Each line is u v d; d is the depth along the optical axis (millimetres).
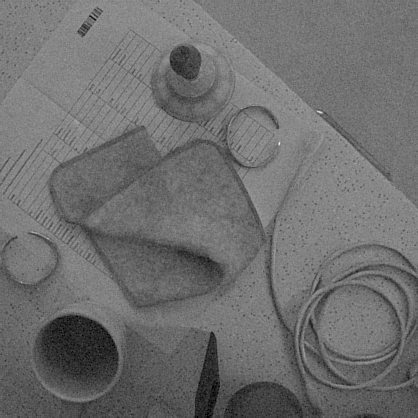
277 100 701
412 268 688
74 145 698
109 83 702
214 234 673
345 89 1555
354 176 695
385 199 693
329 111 1552
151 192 688
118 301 687
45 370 603
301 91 1555
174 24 706
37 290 689
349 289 688
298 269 689
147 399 681
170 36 704
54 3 709
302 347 675
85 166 692
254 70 703
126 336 626
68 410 589
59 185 692
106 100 701
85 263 690
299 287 688
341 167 696
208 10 1568
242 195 691
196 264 684
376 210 693
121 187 687
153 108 700
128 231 681
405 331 679
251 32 1565
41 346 611
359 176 695
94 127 699
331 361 678
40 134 699
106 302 687
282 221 693
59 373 622
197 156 694
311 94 1554
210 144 695
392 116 1550
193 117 691
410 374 663
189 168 693
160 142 697
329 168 696
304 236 691
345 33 1563
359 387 669
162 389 682
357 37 1562
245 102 700
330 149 697
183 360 684
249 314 687
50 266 690
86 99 701
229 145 691
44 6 709
